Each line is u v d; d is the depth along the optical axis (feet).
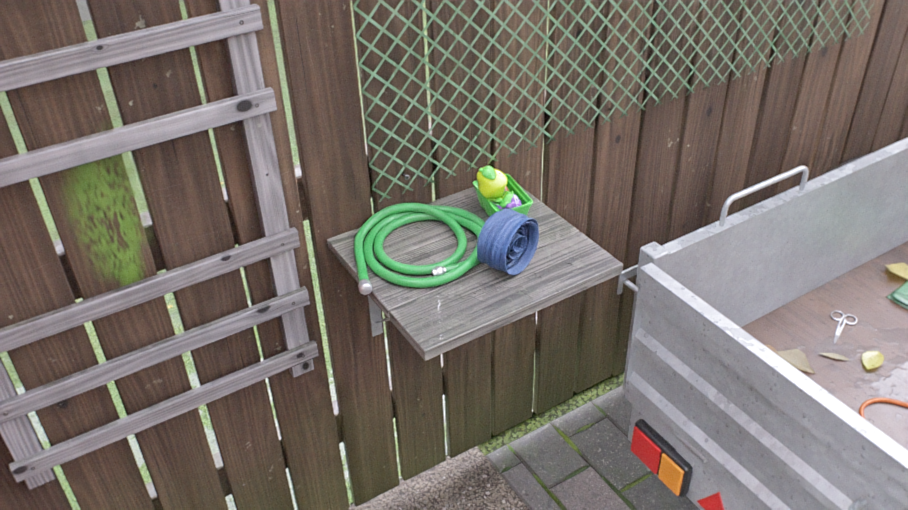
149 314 4.735
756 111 6.817
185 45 3.940
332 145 4.811
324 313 5.467
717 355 4.615
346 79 4.644
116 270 4.489
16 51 3.699
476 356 6.473
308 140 4.710
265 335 5.260
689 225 7.113
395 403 6.284
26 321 4.240
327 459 6.157
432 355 4.366
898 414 5.274
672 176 6.653
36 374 4.539
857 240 6.242
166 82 4.121
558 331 6.877
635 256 6.928
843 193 5.776
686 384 4.959
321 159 4.819
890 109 7.925
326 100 4.643
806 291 6.217
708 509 5.302
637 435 5.586
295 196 4.859
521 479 6.983
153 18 3.936
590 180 6.226
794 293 6.132
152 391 5.012
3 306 4.248
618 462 7.096
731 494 5.045
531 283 4.732
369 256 4.884
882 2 6.989
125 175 4.251
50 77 3.695
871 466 3.930
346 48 4.548
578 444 7.262
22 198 4.028
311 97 4.584
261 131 4.432
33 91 3.819
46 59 3.649
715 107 6.501
